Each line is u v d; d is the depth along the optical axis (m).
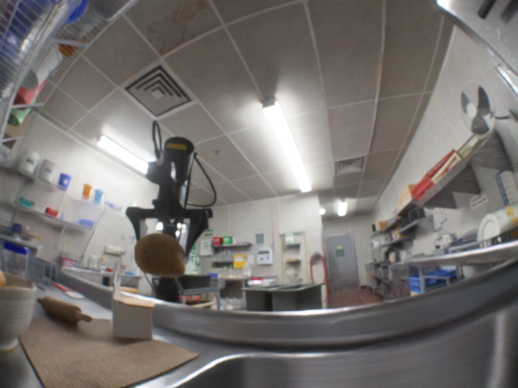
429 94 1.732
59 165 1.891
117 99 1.728
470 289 0.226
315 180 3.831
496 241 0.584
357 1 1.000
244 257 4.234
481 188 1.195
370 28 1.189
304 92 1.888
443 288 0.262
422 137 2.266
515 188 0.752
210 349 0.304
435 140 1.938
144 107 1.896
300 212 4.254
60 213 1.829
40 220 1.539
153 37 1.219
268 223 4.412
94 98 1.636
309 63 1.569
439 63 1.331
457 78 1.198
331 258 6.700
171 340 0.329
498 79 0.707
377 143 2.705
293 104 2.044
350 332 0.293
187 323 0.403
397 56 1.385
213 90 1.821
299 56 1.506
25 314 0.119
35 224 1.464
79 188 2.165
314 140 2.650
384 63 1.482
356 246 6.501
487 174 1.090
